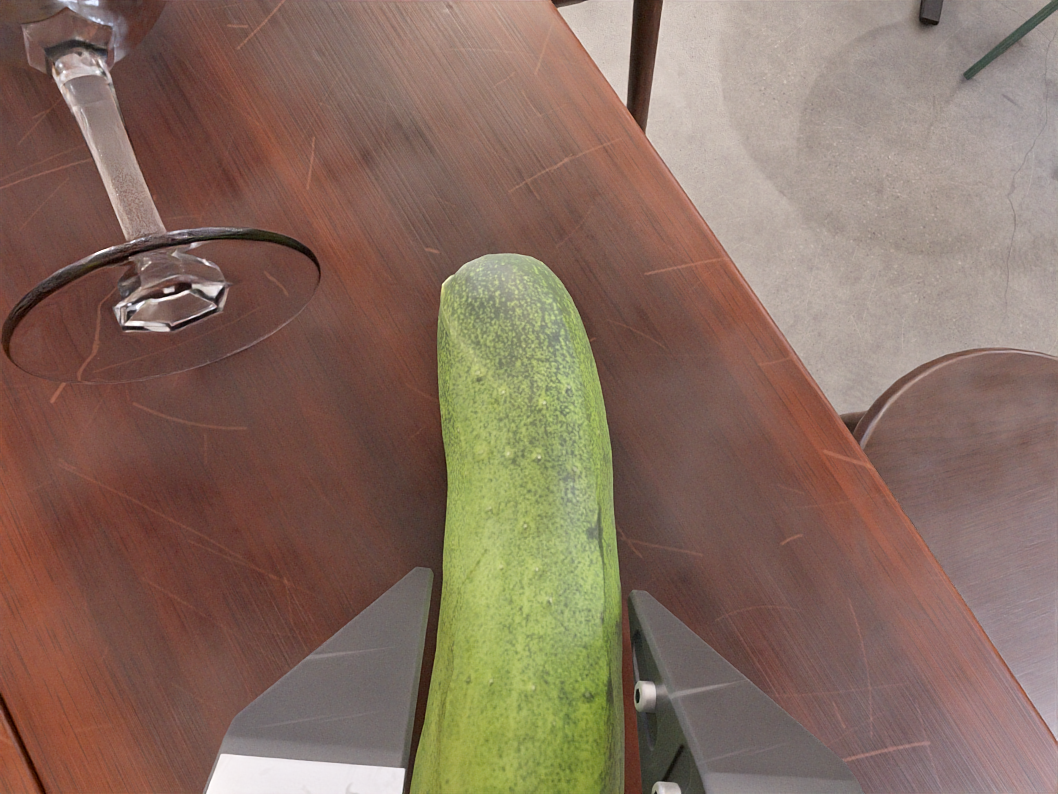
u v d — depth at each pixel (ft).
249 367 0.601
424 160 0.655
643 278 0.645
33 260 0.608
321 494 0.583
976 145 4.803
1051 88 4.959
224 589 0.561
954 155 4.771
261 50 0.669
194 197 0.631
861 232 4.586
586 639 0.449
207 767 0.532
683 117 4.678
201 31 0.669
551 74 0.685
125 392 0.589
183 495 0.574
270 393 0.598
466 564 0.474
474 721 0.428
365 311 0.619
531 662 0.432
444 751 0.434
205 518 0.572
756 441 0.619
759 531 0.602
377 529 0.580
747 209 4.562
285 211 0.635
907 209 4.650
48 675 0.537
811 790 0.333
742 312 0.645
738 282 0.651
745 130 4.691
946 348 4.450
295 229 0.631
